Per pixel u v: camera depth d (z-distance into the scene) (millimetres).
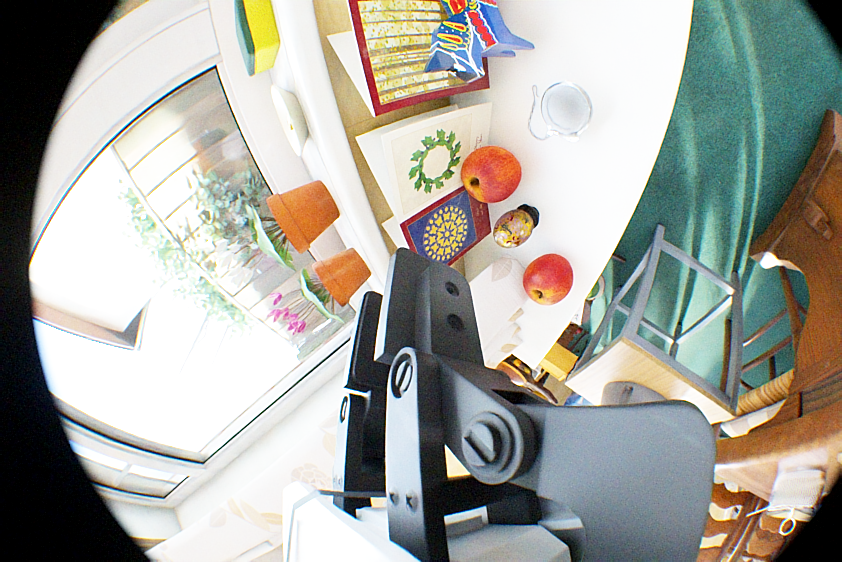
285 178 277
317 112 147
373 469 57
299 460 177
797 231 212
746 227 430
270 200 215
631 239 849
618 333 1201
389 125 221
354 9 93
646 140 148
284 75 146
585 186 222
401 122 228
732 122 322
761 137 264
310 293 305
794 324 215
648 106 128
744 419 276
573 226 265
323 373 536
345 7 119
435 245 308
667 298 837
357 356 65
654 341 1011
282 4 72
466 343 56
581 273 298
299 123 159
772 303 403
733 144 354
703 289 669
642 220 765
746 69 191
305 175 300
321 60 122
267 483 147
